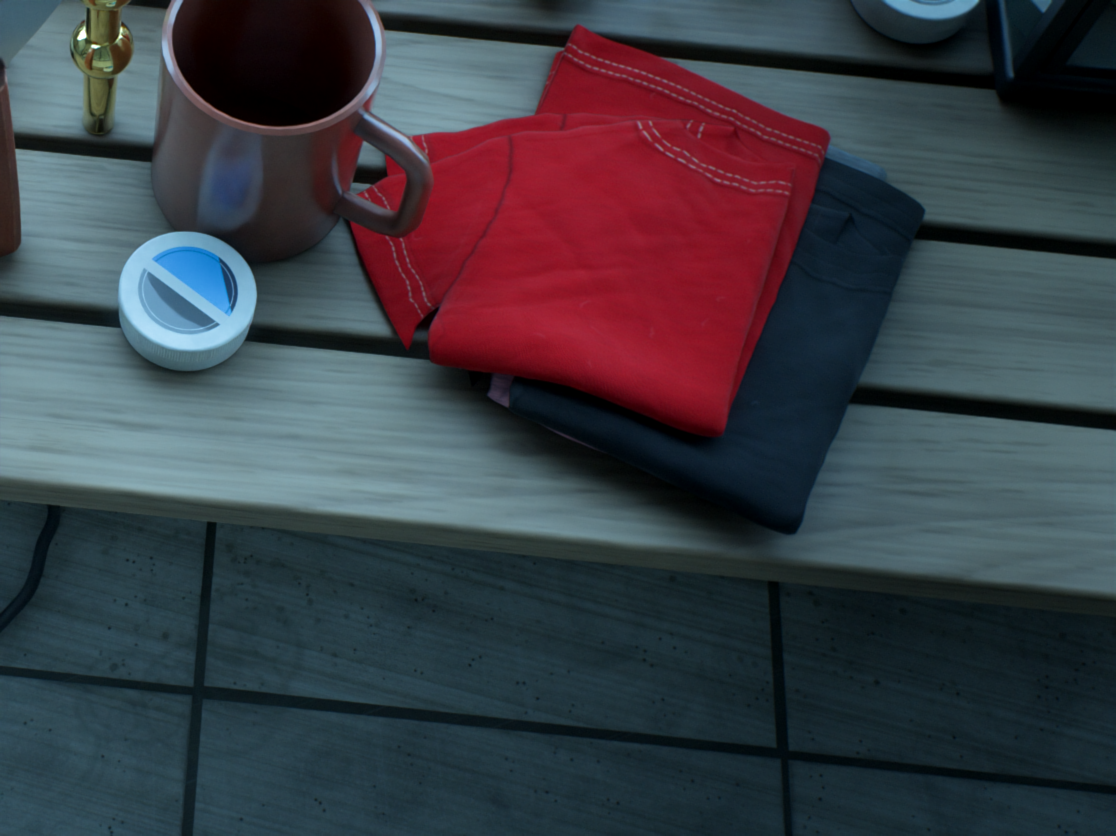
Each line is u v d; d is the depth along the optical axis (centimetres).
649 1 87.8
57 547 155.8
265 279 81.2
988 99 85.9
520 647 153.0
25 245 81.7
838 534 76.7
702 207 80.0
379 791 147.6
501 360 76.9
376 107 85.0
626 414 76.2
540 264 79.2
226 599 154.2
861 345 77.7
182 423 78.2
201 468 77.4
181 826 146.2
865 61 86.7
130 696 150.3
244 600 154.2
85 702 150.1
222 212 78.7
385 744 149.2
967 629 154.3
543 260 79.3
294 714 150.2
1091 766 149.6
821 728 150.4
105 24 77.6
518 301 78.2
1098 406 79.4
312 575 155.3
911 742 150.1
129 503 77.5
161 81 76.5
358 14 76.9
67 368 79.2
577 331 76.9
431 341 78.1
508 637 153.3
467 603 154.5
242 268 79.4
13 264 81.3
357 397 78.9
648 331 77.4
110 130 84.3
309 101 83.4
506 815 146.9
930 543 76.6
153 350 78.4
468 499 77.0
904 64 86.7
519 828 146.5
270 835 146.0
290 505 76.8
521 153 82.5
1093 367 80.1
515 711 150.7
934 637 153.9
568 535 76.5
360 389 79.1
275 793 147.4
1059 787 148.9
